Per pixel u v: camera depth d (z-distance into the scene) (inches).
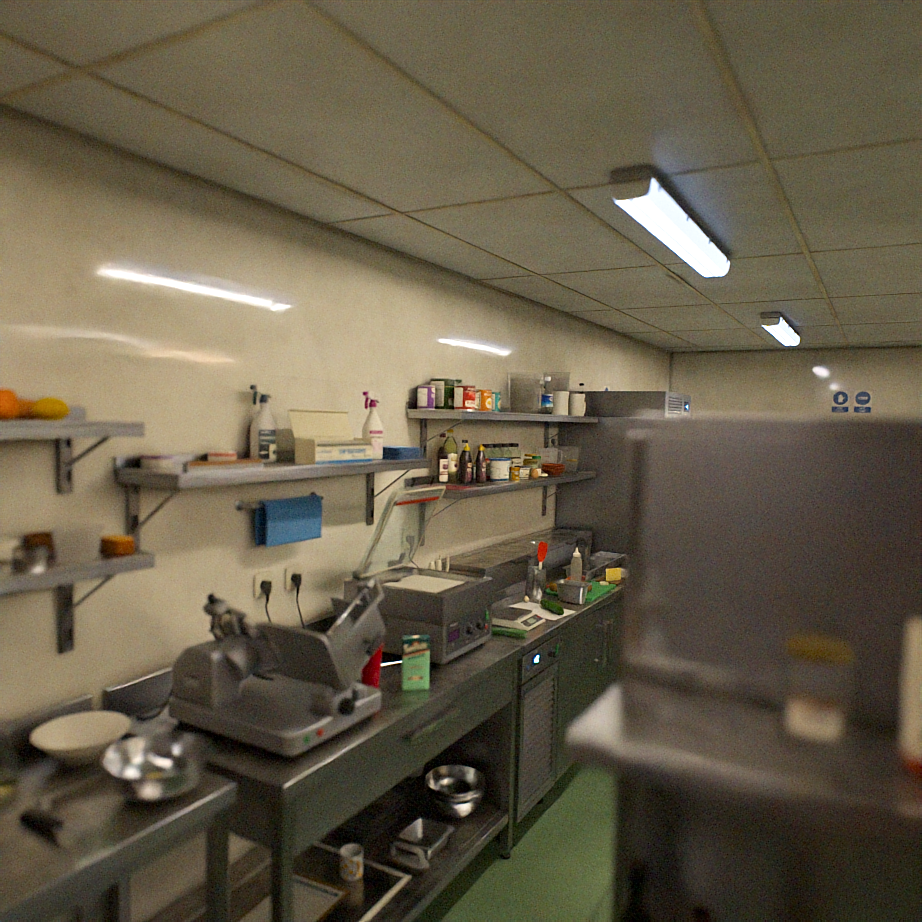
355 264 120.99
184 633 94.86
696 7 51.94
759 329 222.72
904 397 258.12
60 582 67.64
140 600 88.93
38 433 66.77
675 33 55.75
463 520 156.78
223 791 70.62
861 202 96.05
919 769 32.18
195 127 76.29
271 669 87.66
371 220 110.53
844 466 38.49
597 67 61.37
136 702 87.99
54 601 79.62
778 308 182.77
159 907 93.69
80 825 62.23
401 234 118.48
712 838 42.65
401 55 60.14
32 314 75.99
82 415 80.74
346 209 105.01
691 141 76.84
